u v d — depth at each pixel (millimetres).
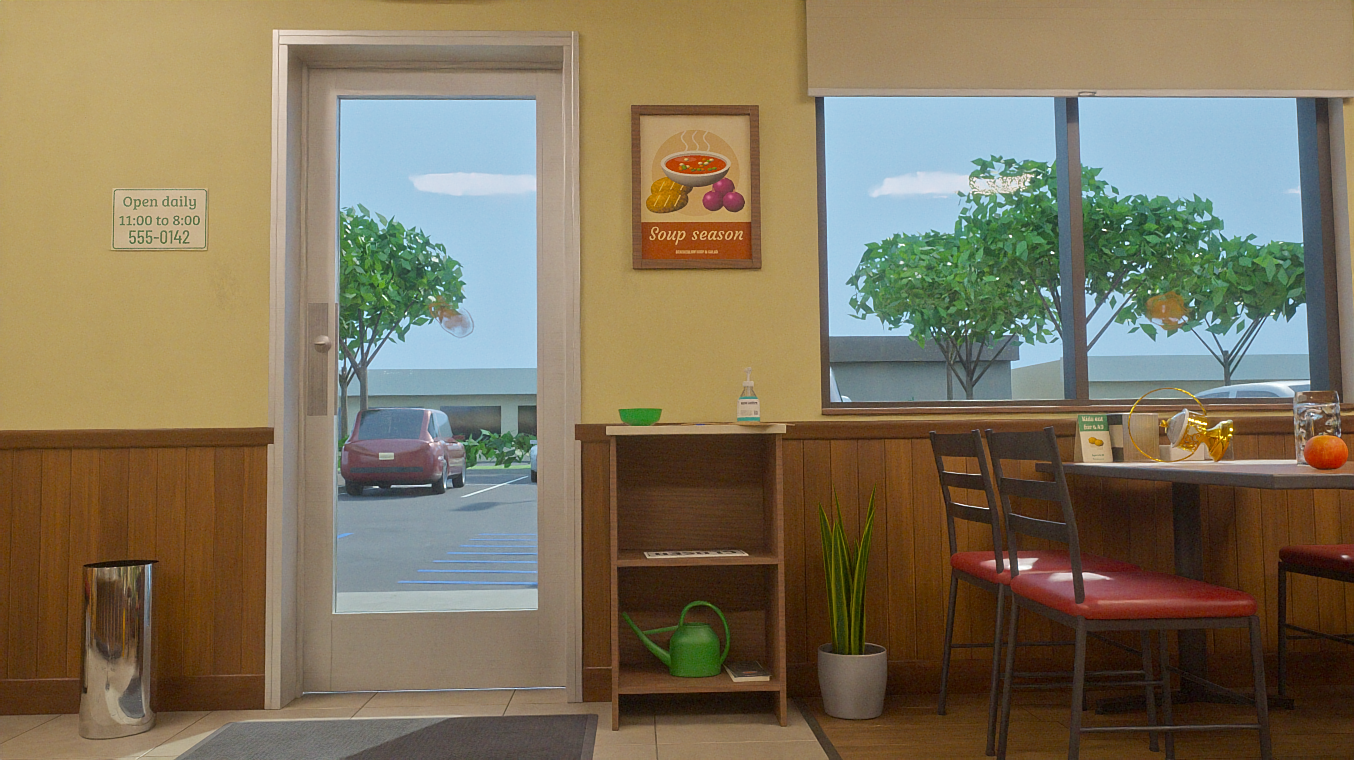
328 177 3404
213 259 3212
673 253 3269
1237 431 3302
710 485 3210
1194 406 3299
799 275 3286
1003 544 3256
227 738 2795
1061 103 3468
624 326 3253
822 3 3316
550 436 3383
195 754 2654
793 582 3221
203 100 3241
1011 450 2344
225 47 3254
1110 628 2134
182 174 3224
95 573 2852
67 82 3226
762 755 2613
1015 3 3343
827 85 3298
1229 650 3266
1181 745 2655
